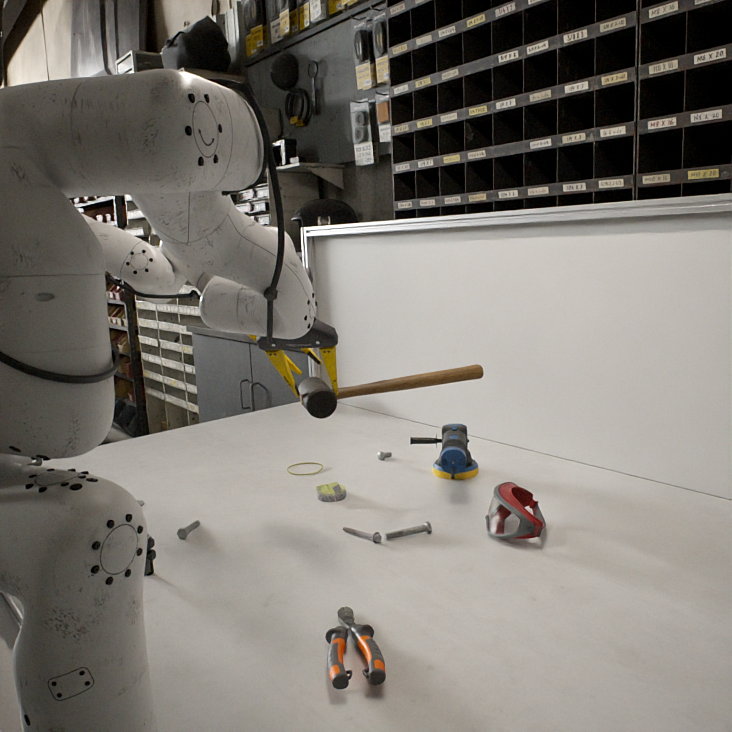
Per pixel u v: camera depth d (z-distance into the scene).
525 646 0.853
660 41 1.476
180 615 0.963
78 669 0.462
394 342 1.965
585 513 1.254
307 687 0.793
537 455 1.599
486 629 0.895
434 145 2.054
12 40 7.251
